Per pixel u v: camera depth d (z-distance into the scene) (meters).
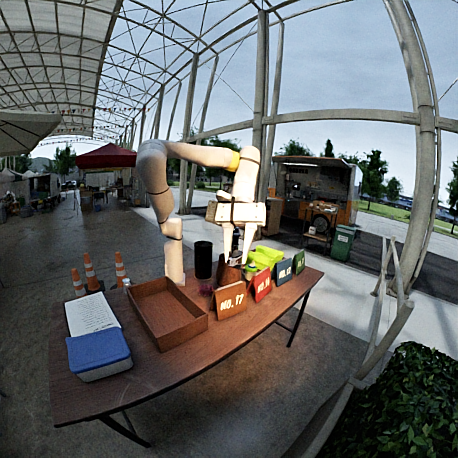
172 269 0.861
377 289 1.850
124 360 0.368
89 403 0.231
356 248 3.809
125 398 0.290
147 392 0.329
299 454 0.286
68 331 0.432
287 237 4.347
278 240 4.068
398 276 0.822
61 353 0.336
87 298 0.641
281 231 4.875
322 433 0.332
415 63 0.860
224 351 0.521
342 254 2.986
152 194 0.555
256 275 0.792
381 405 0.252
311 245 3.848
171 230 0.805
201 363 0.464
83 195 5.874
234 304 0.709
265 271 0.853
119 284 1.746
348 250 2.892
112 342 0.396
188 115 5.168
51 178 6.246
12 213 4.885
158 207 0.622
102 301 0.652
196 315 0.653
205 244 1.007
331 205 3.340
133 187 7.218
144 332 0.552
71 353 0.302
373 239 4.763
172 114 7.592
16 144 1.871
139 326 0.575
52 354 0.313
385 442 0.102
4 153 1.713
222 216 0.508
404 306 0.476
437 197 1.286
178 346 0.520
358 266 2.811
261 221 0.477
